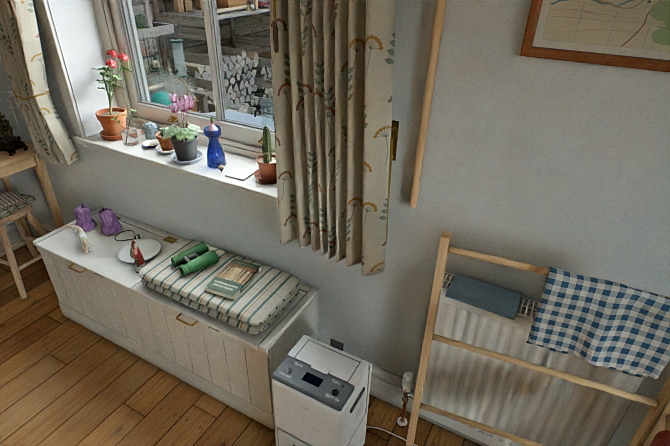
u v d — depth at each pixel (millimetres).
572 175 1155
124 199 2202
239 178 1758
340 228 1470
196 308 1661
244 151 1947
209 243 2030
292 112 1327
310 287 1812
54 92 2083
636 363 1051
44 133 2080
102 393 1908
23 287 2387
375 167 1278
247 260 1820
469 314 1365
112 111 2126
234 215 1861
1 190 2635
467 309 1358
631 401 1238
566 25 1011
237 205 1824
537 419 1420
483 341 1391
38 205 2674
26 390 1913
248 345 1559
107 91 2002
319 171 1394
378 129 1223
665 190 1070
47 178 2350
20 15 1776
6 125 2218
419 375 1341
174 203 2022
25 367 2016
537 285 1341
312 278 1804
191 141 1841
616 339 1042
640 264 1173
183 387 1940
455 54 1160
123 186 2156
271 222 1773
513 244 1319
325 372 1435
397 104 1298
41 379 1962
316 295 1805
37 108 2003
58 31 1889
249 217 1822
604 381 1250
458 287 1371
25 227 2738
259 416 1779
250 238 1877
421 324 1633
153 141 2055
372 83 1151
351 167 1322
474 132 1227
